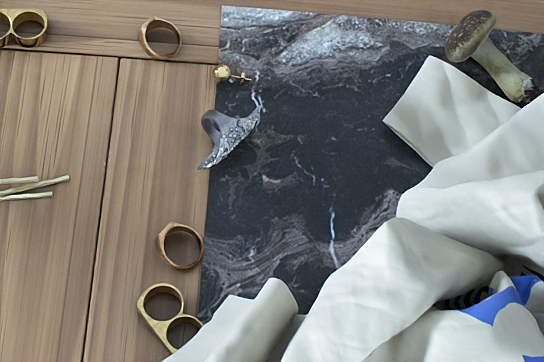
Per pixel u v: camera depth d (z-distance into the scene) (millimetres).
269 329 520
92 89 635
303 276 577
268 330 519
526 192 513
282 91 632
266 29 652
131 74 639
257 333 513
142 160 613
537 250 516
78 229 593
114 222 595
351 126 620
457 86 624
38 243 589
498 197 525
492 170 562
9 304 572
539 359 467
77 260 584
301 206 597
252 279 577
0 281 579
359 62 641
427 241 529
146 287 577
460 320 483
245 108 627
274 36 650
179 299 571
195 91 633
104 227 593
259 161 610
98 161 612
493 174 561
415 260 506
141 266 582
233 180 605
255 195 601
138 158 613
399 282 495
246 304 553
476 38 610
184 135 620
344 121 622
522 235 518
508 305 488
